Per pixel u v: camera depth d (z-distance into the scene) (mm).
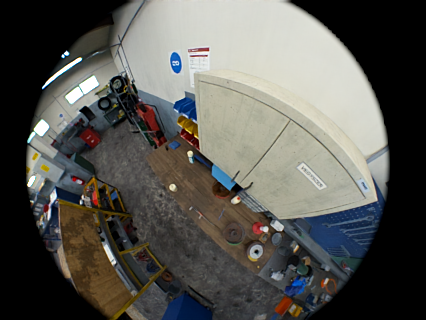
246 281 1068
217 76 253
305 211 304
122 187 1977
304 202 289
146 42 485
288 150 248
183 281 1088
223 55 334
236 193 1112
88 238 489
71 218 418
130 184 2032
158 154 1384
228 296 913
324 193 197
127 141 2791
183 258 1339
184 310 524
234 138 407
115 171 2197
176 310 503
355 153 110
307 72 166
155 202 1863
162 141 1585
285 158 273
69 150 2000
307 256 601
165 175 1216
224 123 390
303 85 211
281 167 307
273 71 259
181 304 609
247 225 924
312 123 149
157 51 533
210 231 903
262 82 262
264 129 273
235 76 271
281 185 354
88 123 2303
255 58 263
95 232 636
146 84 1193
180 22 242
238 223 856
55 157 717
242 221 949
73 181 1310
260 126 278
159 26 296
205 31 256
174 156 1365
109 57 1432
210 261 1324
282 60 200
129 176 2138
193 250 1430
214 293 963
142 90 1515
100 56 1150
